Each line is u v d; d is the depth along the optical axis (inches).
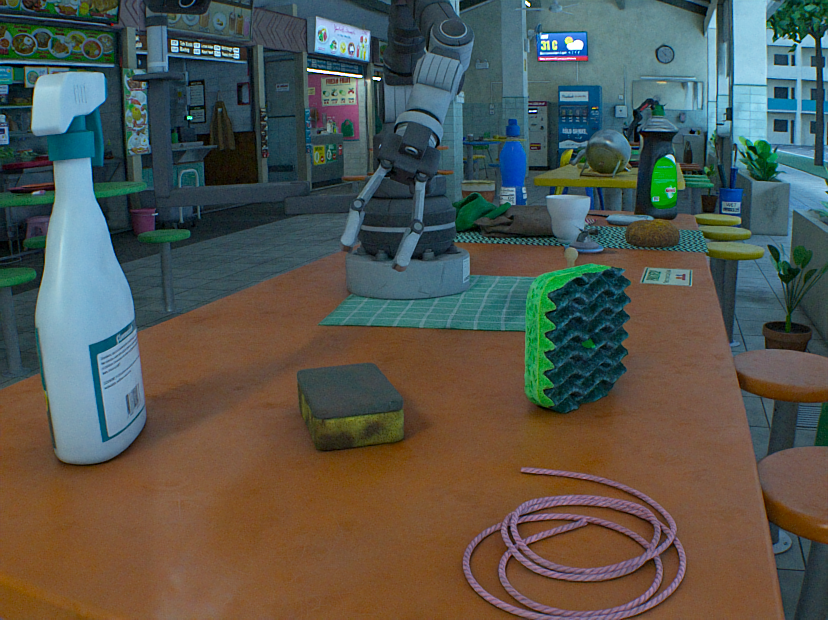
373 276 38.44
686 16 587.68
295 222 319.99
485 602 13.64
